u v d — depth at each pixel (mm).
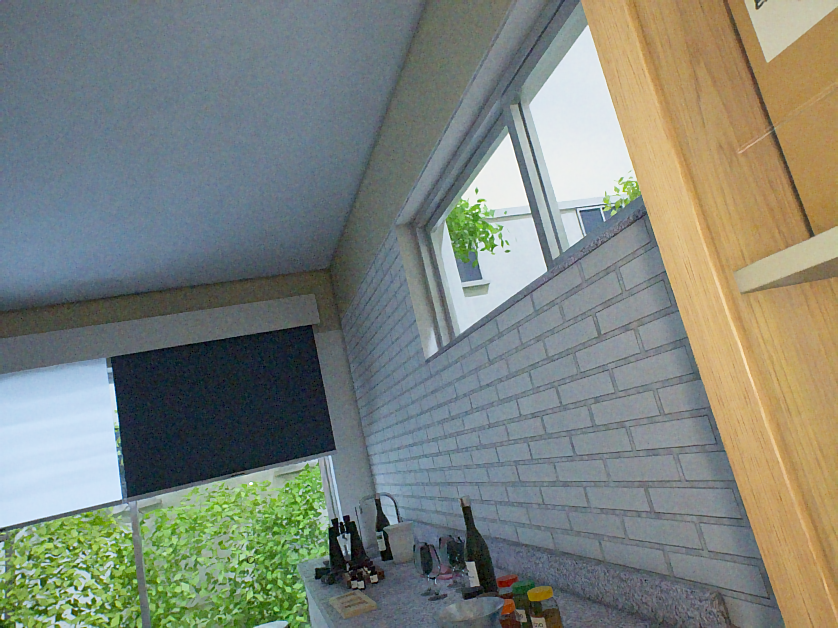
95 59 1994
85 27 1860
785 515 450
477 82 1824
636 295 1262
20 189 2634
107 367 4035
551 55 1778
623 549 1457
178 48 2023
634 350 1297
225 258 3917
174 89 2216
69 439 3828
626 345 1320
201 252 3734
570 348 1536
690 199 489
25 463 3739
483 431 2174
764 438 456
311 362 4317
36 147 2375
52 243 3186
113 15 1838
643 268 1229
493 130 2028
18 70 1973
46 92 2094
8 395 3811
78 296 3999
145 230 3272
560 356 1588
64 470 3778
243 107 2407
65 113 2218
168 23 1912
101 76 2074
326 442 4199
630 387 1330
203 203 3116
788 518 448
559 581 1746
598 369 1434
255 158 2800
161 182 2825
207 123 2458
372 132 2806
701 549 1203
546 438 1733
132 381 4001
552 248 1737
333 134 2748
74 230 3099
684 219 496
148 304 4198
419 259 2806
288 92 2377
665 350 1206
